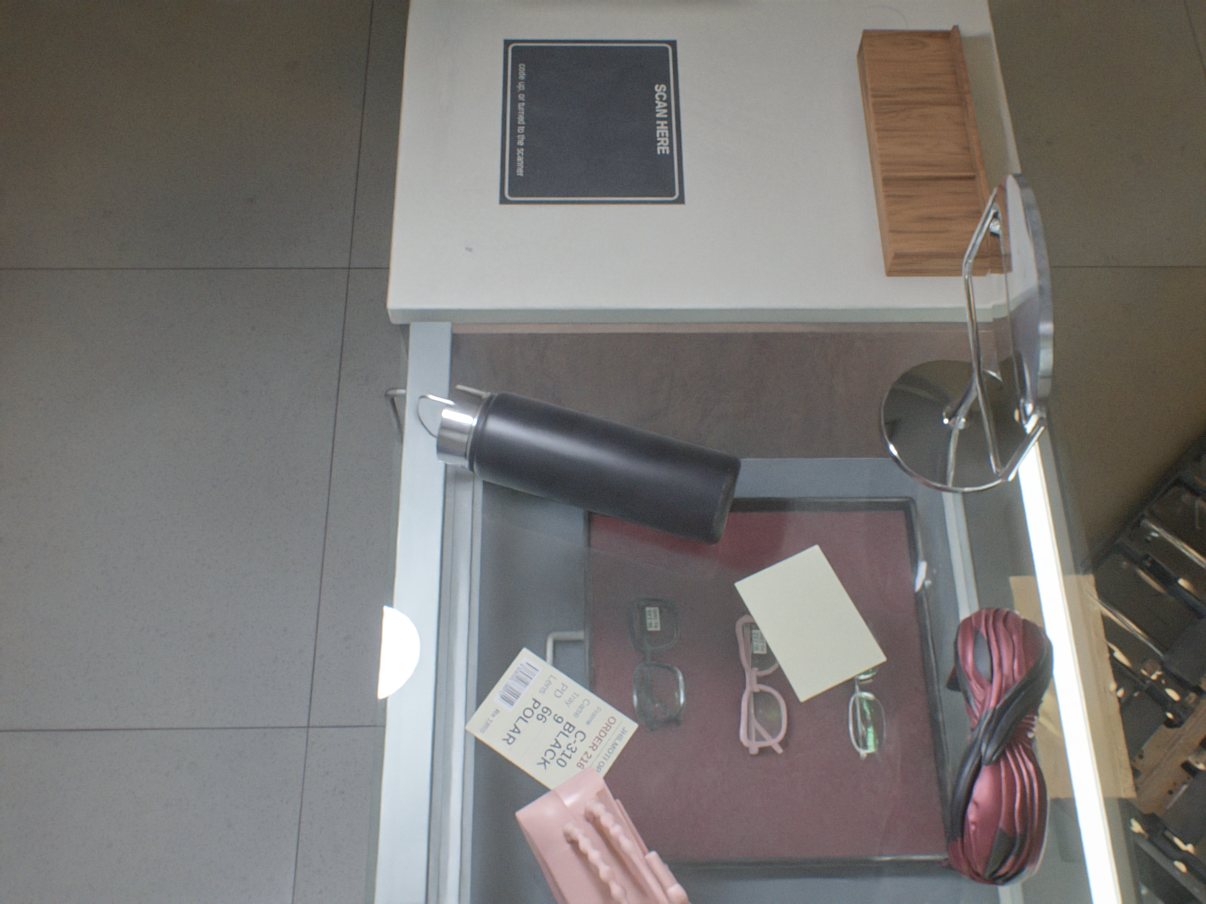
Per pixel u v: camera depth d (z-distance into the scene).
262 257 2.262
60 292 2.220
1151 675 1.819
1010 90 2.475
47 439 2.095
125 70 2.443
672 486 0.989
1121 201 2.363
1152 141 2.427
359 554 2.019
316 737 1.890
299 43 2.484
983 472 1.067
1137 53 2.525
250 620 1.967
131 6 2.516
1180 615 1.862
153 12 2.510
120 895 1.786
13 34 2.476
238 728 1.894
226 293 2.227
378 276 2.250
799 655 1.002
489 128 1.229
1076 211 2.350
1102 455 2.129
